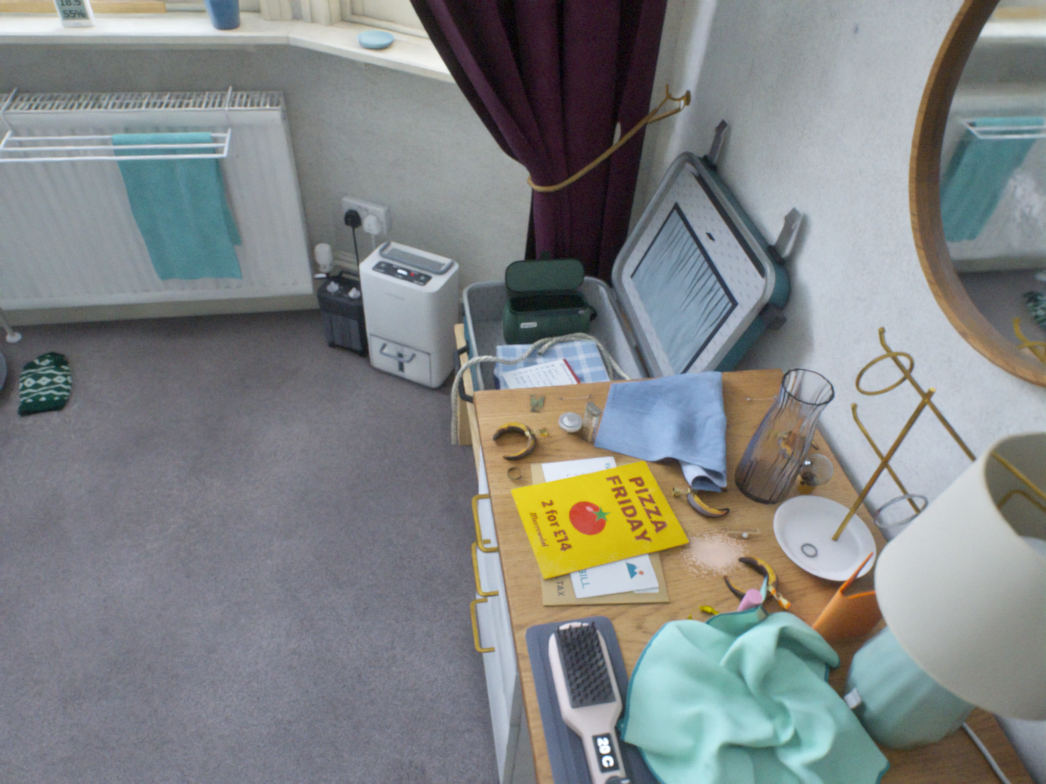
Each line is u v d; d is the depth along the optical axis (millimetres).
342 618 1667
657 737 780
